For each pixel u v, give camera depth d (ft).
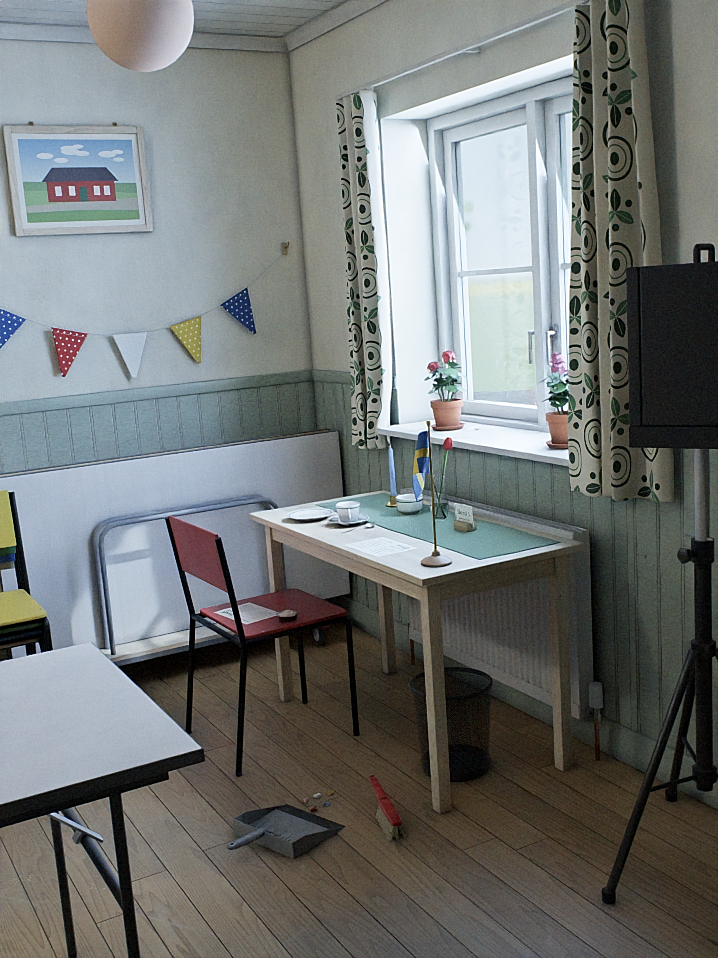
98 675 7.606
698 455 8.483
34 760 6.249
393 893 8.978
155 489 14.273
